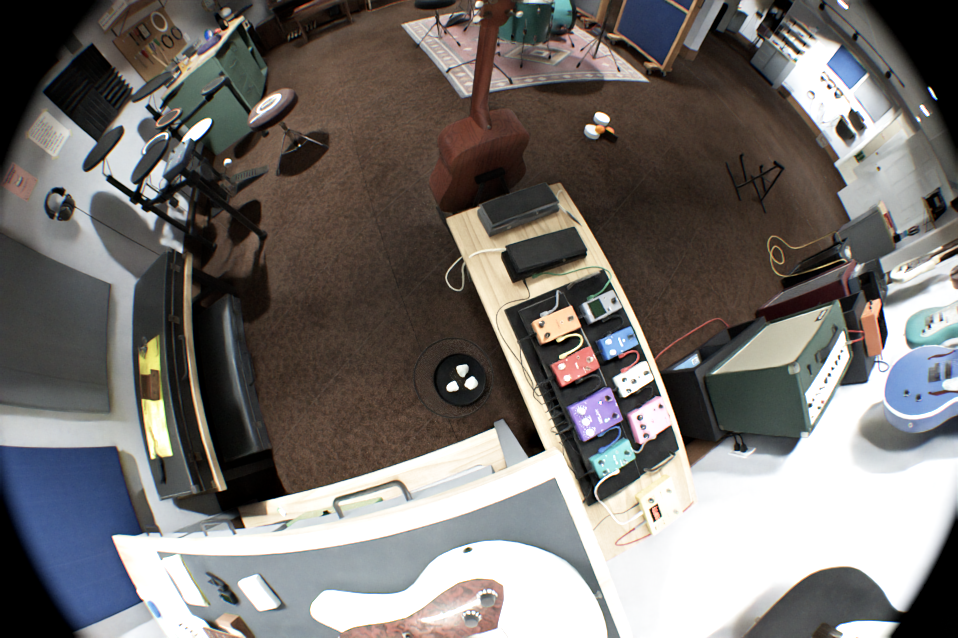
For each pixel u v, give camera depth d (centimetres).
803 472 45.7
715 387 85.4
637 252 134.6
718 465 84.9
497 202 81.2
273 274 132.8
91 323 43.0
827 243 144.1
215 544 27.9
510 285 83.6
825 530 23.1
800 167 163.9
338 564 28.7
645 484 72.2
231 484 105.8
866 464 23.5
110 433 44.0
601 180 143.1
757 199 146.8
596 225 137.2
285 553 28.6
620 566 64.9
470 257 85.2
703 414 93.5
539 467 32.2
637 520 69.9
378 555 29.3
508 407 120.8
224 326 114.9
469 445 100.7
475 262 84.9
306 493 95.6
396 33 184.4
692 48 170.5
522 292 83.2
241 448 103.5
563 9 140.2
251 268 133.8
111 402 49.4
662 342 125.8
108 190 49.5
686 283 131.8
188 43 76.5
